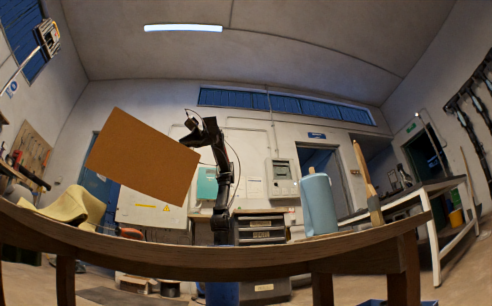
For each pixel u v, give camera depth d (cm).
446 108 190.0
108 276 159.7
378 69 293.9
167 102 284.3
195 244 187.3
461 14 106.7
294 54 283.3
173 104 284.0
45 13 114.9
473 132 137.0
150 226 168.5
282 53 282.3
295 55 284.9
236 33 249.8
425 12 160.9
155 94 289.7
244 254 20.4
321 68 306.1
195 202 212.6
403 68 280.2
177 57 278.7
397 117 333.2
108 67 270.3
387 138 342.5
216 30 238.1
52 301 41.8
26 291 30.7
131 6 186.9
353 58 280.3
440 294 38.4
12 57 83.7
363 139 371.5
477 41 96.1
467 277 31.4
